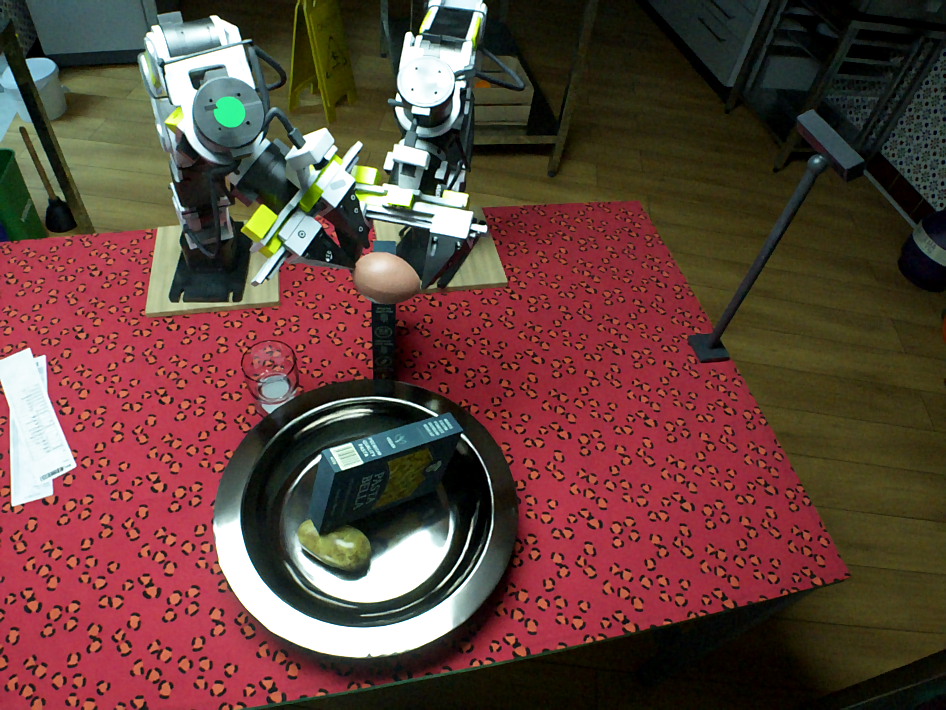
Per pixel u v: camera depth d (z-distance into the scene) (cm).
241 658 74.8
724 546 90.8
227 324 107.6
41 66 268.8
